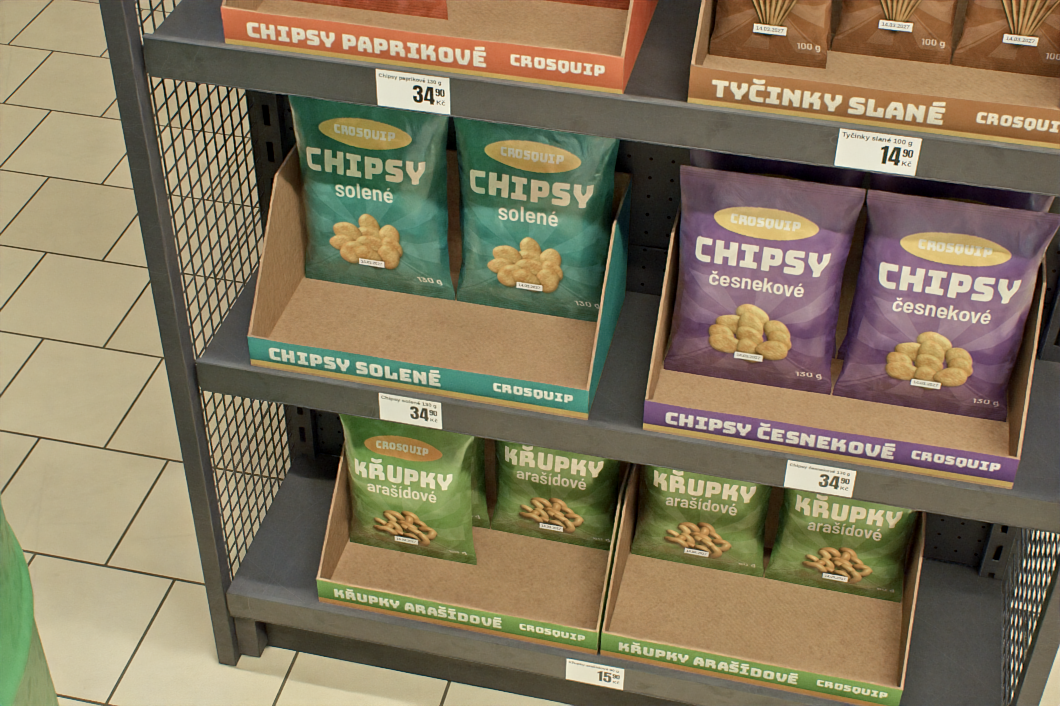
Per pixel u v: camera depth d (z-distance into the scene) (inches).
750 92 55.32
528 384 66.32
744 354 66.65
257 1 61.27
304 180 69.78
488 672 79.31
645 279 73.19
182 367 68.41
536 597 77.68
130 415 96.06
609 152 65.61
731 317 65.38
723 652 75.15
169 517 89.46
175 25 60.49
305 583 78.40
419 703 79.61
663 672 73.62
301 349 68.07
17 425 95.28
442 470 74.38
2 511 52.78
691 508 75.43
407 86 57.32
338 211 69.73
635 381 68.79
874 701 72.58
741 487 74.15
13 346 101.02
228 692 80.03
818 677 72.46
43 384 98.20
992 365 63.98
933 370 64.88
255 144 73.87
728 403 67.56
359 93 58.01
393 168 67.82
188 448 71.60
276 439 94.54
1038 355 70.44
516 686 79.49
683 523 76.19
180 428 70.88
